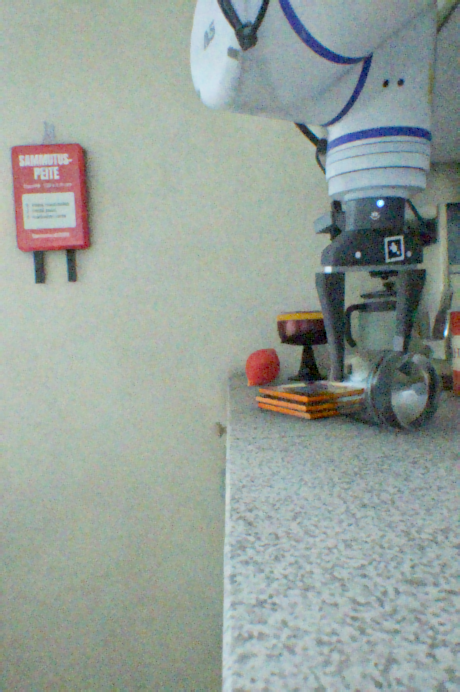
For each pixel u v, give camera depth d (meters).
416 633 0.146
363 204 0.416
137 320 1.052
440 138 0.890
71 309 1.050
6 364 1.052
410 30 0.365
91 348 1.053
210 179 1.047
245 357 1.057
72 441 1.057
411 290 0.463
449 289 0.796
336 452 0.365
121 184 1.045
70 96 1.040
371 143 0.385
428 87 0.383
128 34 1.038
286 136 1.046
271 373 0.828
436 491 0.270
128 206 1.046
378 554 0.198
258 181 1.048
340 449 0.374
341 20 0.265
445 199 1.052
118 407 1.057
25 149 1.001
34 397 1.054
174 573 1.066
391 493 0.270
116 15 1.036
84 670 1.070
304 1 0.266
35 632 1.067
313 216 1.051
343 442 0.396
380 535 0.216
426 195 1.052
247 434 0.445
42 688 1.070
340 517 0.239
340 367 0.443
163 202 1.047
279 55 0.307
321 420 0.497
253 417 0.533
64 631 1.067
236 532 0.226
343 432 0.435
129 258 1.049
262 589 0.175
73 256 1.029
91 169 1.044
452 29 0.563
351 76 0.351
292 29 0.285
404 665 0.132
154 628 1.069
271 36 0.299
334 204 0.499
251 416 0.540
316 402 0.513
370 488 0.280
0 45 1.036
